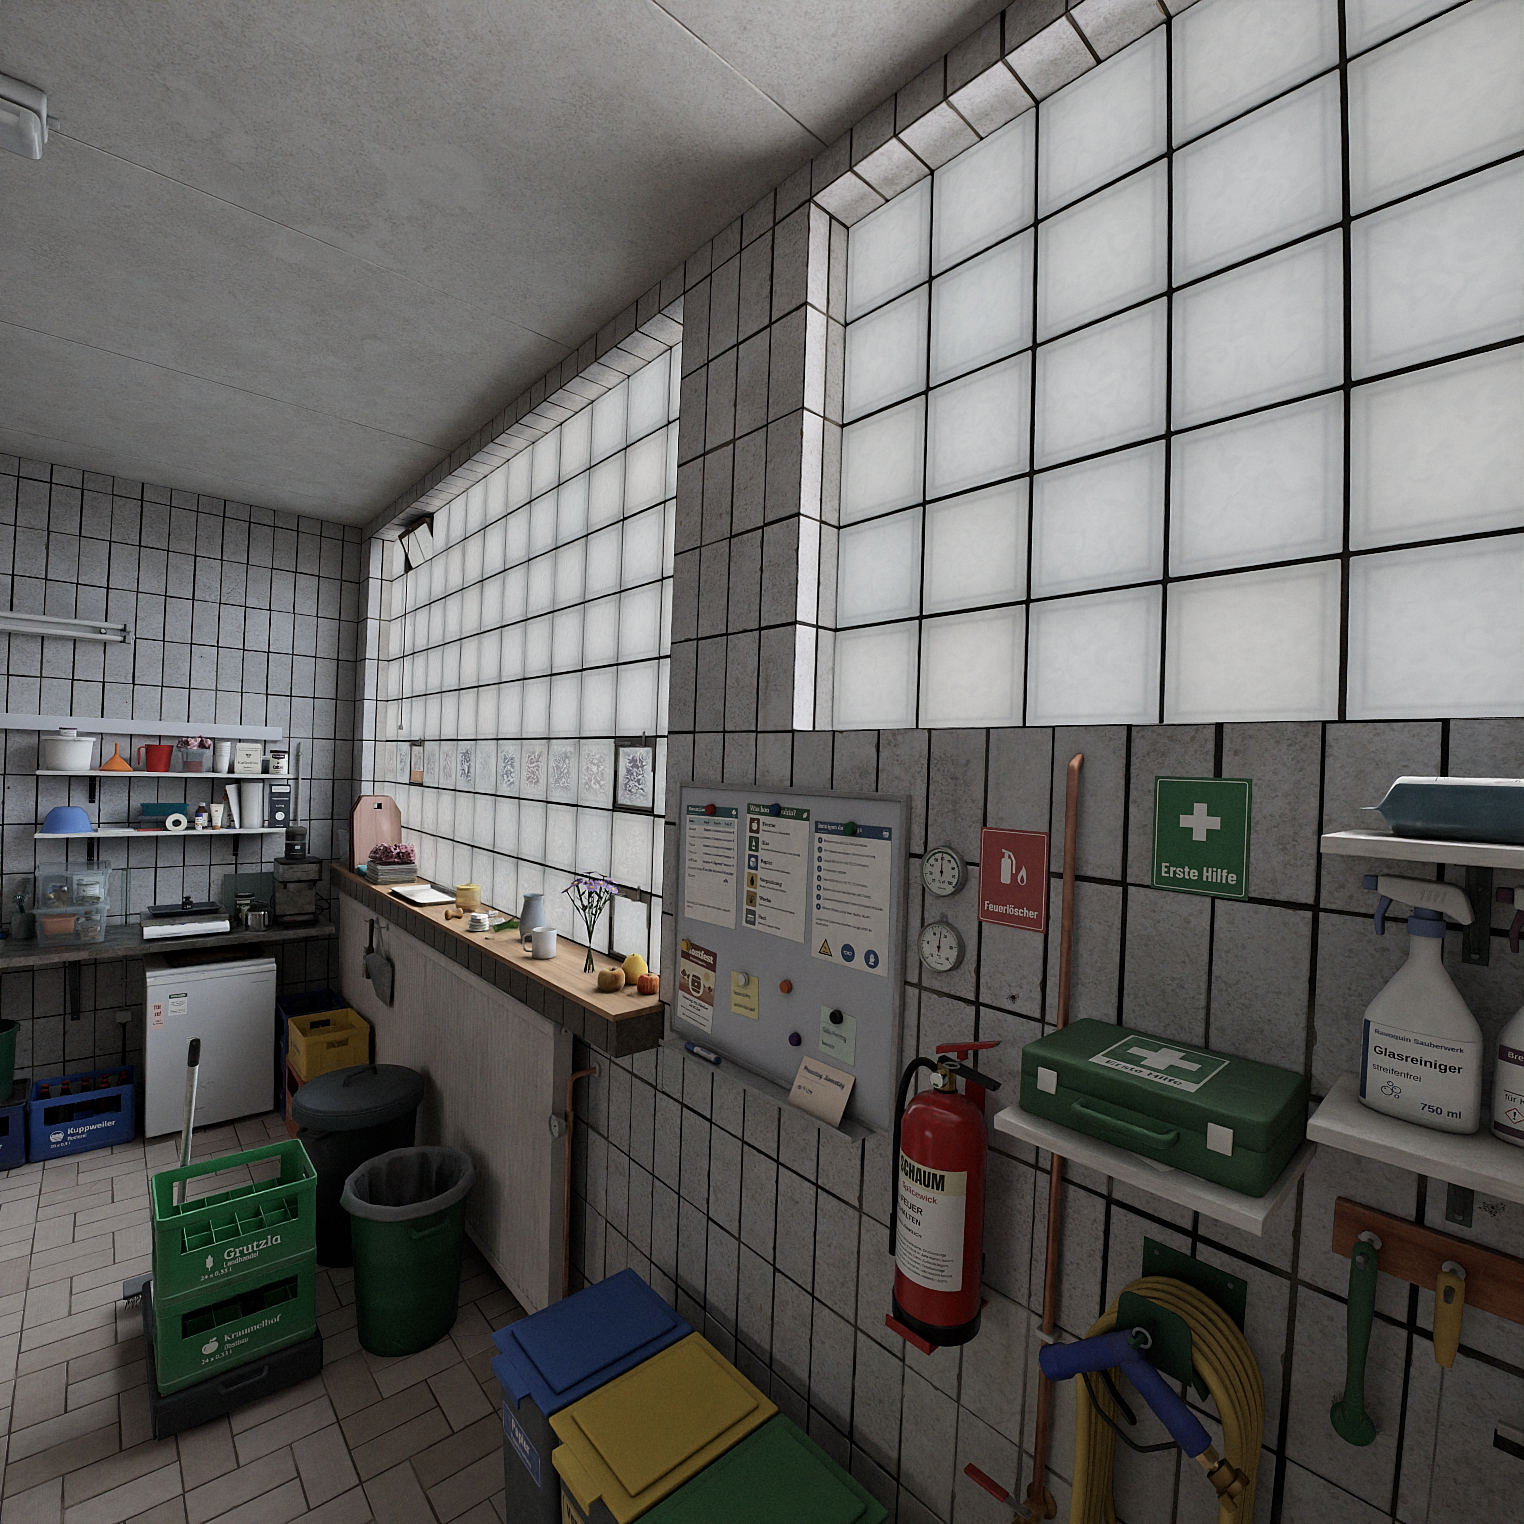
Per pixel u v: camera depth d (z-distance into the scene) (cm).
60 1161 330.5
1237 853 101.9
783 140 164.1
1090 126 132.7
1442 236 95.7
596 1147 228.8
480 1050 267.5
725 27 137.9
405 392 286.3
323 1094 277.6
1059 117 137.3
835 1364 154.0
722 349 191.8
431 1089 304.7
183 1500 180.4
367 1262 230.6
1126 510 127.2
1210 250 117.5
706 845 189.2
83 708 373.5
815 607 173.2
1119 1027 110.3
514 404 290.5
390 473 370.0
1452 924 85.0
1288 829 97.6
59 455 351.8
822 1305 157.4
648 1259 206.8
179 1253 197.2
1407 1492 85.0
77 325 240.9
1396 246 99.5
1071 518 134.6
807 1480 133.7
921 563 160.0
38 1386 210.2
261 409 302.1
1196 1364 91.1
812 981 160.4
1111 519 129.1
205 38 140.2
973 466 150.1
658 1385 154.4
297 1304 217.0
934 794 139.9
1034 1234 122.4
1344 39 104.2
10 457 351.2
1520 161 89.7
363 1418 208.8
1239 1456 87.4
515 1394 151.7
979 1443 128.3
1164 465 122.9
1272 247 111.2
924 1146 119.3
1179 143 121.1
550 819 285.3
